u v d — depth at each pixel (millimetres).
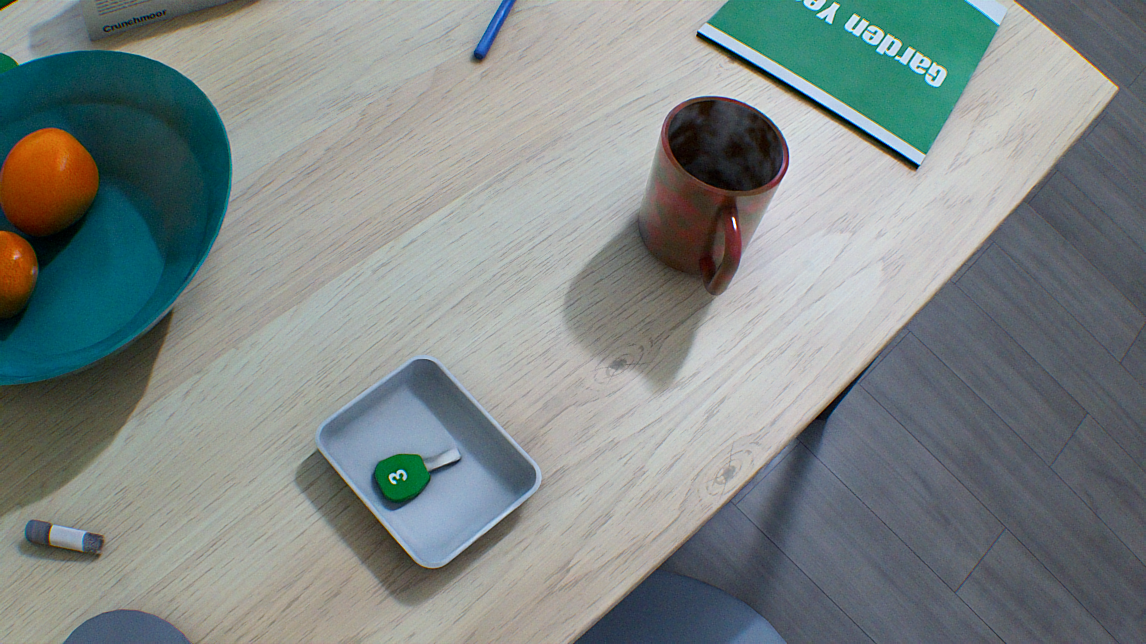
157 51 707
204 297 607
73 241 607
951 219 727
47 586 498
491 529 559
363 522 550
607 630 824
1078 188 1817
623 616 832
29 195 556
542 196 682
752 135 635
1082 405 1552
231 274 618
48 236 606
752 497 1392
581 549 560
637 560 561
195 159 608
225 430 565
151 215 625
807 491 1408
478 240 656
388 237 648
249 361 590
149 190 632
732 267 589
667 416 610
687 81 758
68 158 567
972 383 1542
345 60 723
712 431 609
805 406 627
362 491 551
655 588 849
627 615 833
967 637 1320
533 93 729
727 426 612
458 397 582
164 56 705
